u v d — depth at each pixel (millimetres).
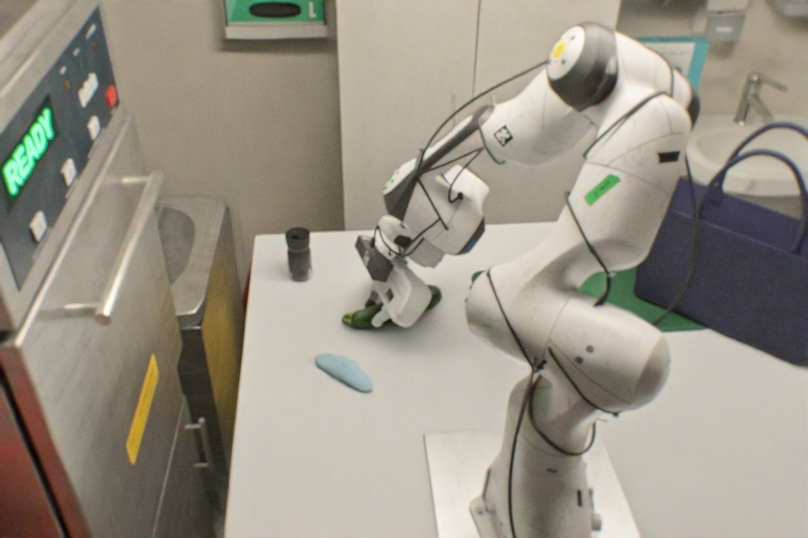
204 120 2171
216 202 2079
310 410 1279
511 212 1890
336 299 1505
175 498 1562
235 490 1154
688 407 1288
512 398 996
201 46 2044
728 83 2175
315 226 2399
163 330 1429
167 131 2186
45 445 927
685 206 1478
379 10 1581
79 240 1015
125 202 1216
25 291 863
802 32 2096
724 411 1282
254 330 1433
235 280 2221
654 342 847
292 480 1168
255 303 1494
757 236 1417
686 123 886
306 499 1142
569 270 894
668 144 872
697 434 1243
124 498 1180
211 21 2006
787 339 1345
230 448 2082
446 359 1375
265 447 1218
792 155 2166
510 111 1121
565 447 964
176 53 2052
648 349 841
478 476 1165
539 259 904
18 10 958
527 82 1689
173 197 2098
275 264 1592
